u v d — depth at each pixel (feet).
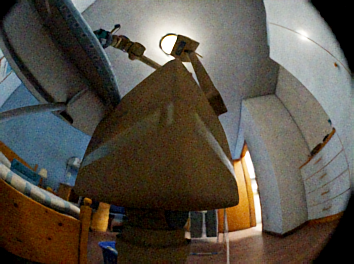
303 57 1.311
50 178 5.105
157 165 0.332
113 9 3.147
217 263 2.068
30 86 0.761
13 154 2.956
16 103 3.347
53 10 0.270
